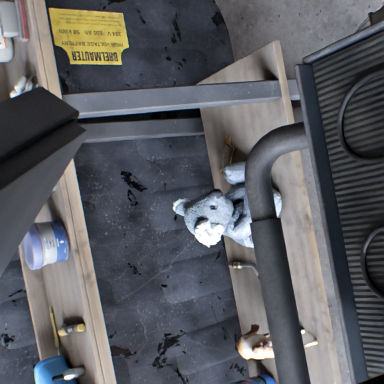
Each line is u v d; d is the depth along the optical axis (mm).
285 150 625
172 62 1781
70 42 1580
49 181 78
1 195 59
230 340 1820
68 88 1565
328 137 569
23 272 1385
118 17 1681
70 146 76
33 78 1219
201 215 1456
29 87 1172
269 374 1669
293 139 616
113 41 1664
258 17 2116
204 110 1714
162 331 1677
